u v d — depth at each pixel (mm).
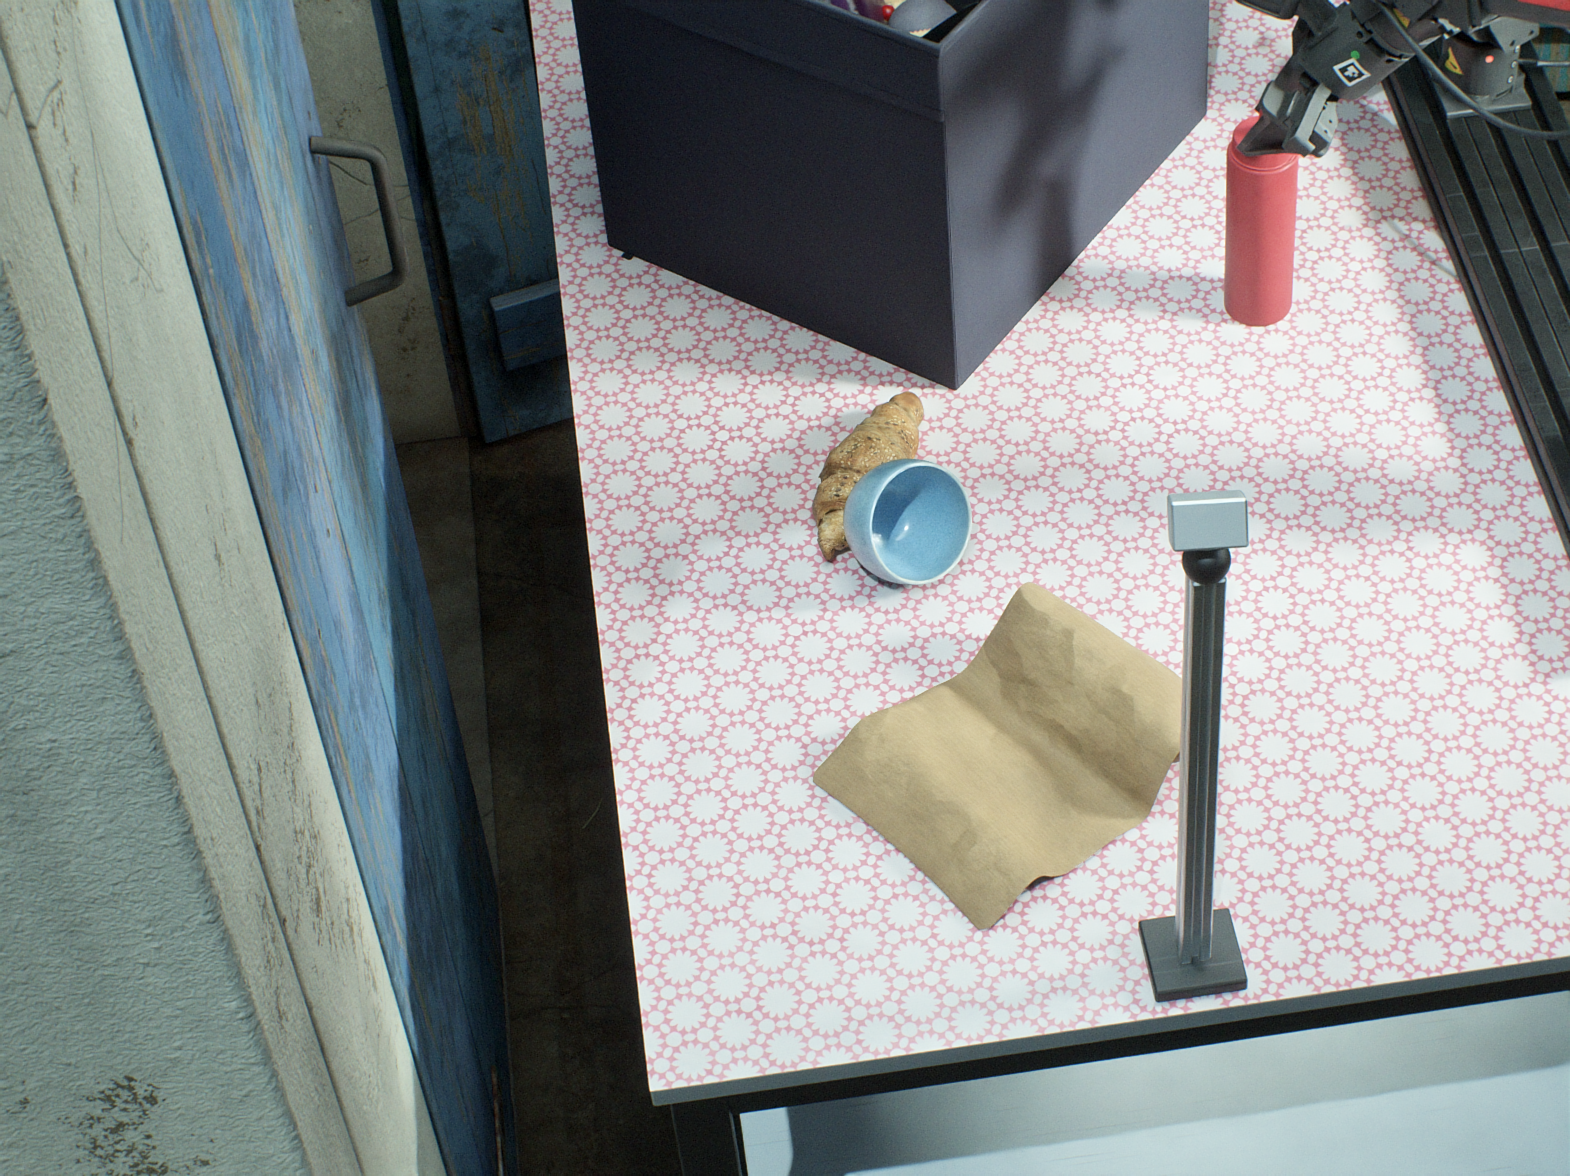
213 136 1787
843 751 2194
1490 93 2555
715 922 2121
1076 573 2312
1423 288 2492
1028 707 2220
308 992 1705
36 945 1458
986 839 2122
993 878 2108
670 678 2265
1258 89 2664
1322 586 2291
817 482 2386
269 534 1774
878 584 2315
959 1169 2595
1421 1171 2570
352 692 2107
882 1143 2616
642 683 2264
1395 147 2606
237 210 1848
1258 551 2317
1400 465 2367
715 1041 2057
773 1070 2040
